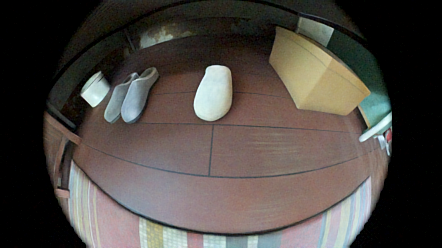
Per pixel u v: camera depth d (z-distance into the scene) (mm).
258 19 594
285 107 283
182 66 418
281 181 186
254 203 170
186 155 223
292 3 215
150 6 294
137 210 154
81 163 187
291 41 224
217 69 250
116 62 642
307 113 273
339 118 263
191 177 200
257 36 771
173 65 434
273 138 236
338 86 159
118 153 222
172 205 170
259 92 314
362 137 180
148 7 297
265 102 292
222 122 261
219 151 226
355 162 162
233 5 498
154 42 815
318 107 260
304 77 222
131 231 116
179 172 205
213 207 170
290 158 209
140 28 598
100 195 145
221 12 577
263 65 412
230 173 203
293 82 282
